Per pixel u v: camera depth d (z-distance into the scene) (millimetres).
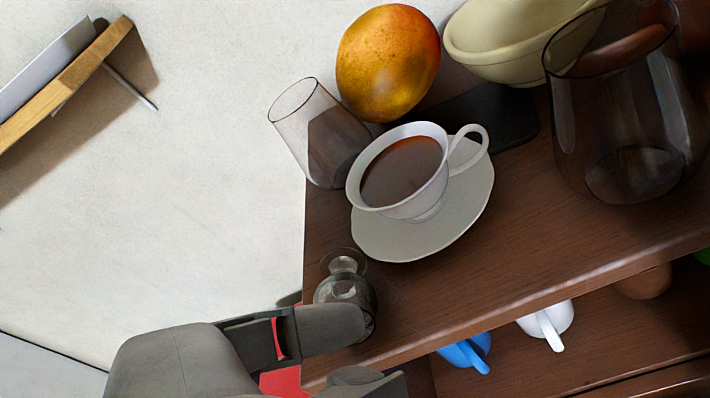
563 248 304
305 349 188
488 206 367
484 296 317
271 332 184
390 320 352
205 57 606
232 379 105
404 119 523
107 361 1149
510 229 340
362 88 471
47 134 669
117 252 863
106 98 636
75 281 914
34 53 584
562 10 436
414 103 496
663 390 452
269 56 613
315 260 456
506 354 555
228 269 927
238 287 973
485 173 369
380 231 408
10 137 453
